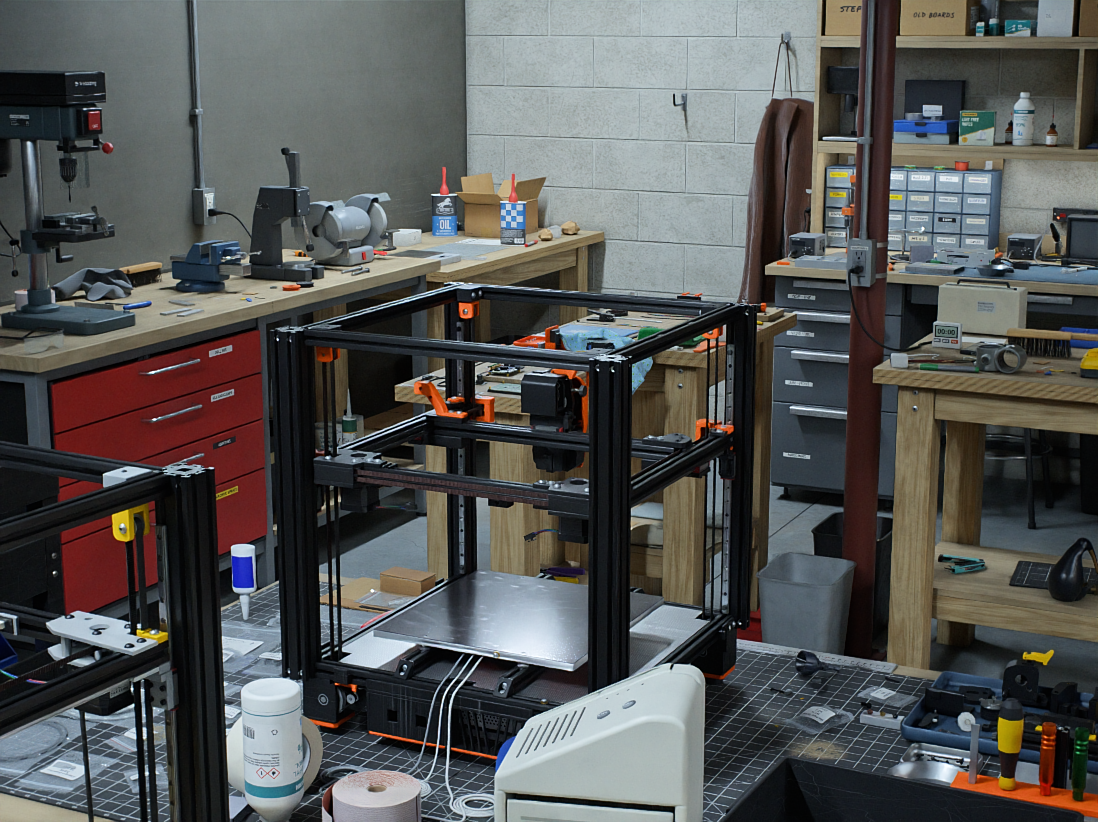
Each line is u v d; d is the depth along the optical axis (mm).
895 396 6258
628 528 2220
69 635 1653
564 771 1930
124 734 2475
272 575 5525
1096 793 2273
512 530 4202
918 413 4427
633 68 7207
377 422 6766
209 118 6018
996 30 6346
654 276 7344
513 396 4090
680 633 2579
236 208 6200
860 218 4661
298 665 2452
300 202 5661
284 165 6431
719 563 5801
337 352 2396
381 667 2447
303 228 5756
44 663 3290
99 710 1663
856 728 2508
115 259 5659
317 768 2298
